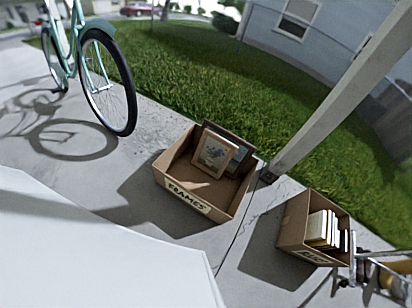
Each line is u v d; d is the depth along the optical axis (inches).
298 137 23.60
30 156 23.70
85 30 16.83
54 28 20.42
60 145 28.25
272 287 20.15
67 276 5.12
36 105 34.05
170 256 14.83
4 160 20.27
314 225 22.32
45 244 6.42
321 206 27.34
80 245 9.06
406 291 15.74
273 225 28.46
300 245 19.33
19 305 2.21
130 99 21.62
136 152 32.66
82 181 25.10
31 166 22.50
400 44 6.43
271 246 25.48
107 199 24.66
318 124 18.98
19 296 2.48
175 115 43.19
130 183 27.91
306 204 24.15
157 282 8.78
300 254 22.16
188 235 24.46
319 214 22.72
